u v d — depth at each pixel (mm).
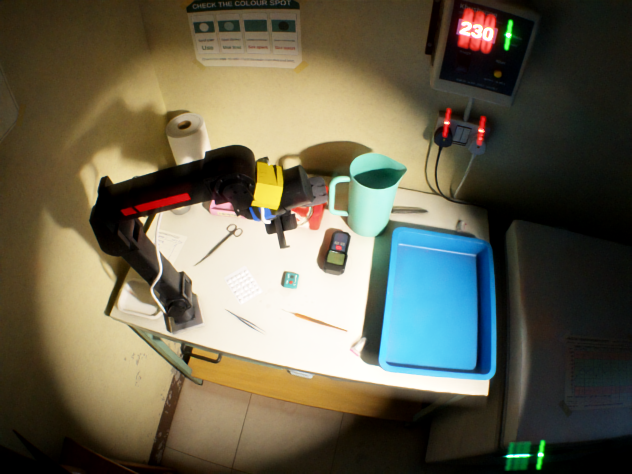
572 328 845
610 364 772
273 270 1021
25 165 589
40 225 669
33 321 663
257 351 895
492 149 997
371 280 1005
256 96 1027
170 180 545
